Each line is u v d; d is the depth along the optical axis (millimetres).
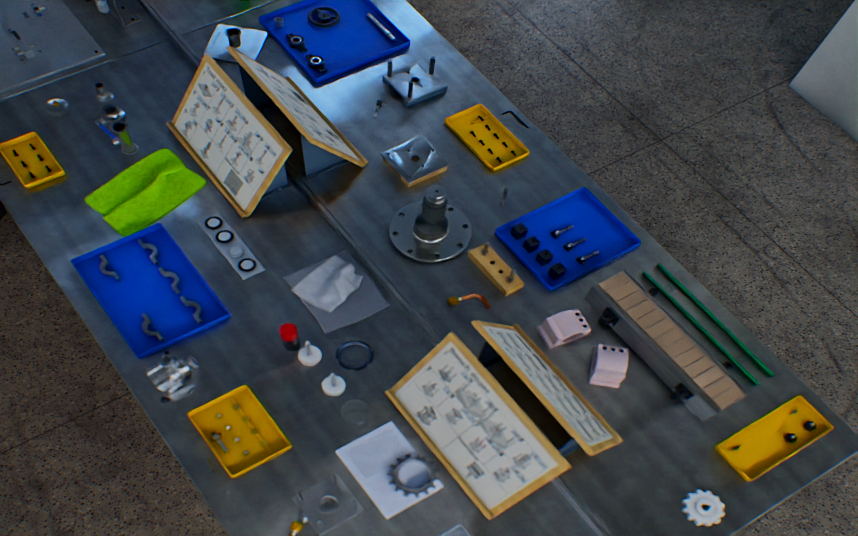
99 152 2748
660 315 2439
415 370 2316
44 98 2838
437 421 2306
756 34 4290
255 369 2428
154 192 2672
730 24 4312
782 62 4210
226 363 2432
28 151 2731
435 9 4250
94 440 3138
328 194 2721
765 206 3796
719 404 2321
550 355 2499
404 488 2271
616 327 2503
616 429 2403
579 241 2674
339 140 2761
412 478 2306
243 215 2635
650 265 2662
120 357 2423
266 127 2486
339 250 2626
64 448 3118
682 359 2378
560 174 2807
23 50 2870
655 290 2506
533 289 2599
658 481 2339
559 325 2463
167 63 2937
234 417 2356
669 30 4270
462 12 4250
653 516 2293
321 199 2664
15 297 3390
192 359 2356
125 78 2896
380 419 2379
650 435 2400
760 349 2546
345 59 2985
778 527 3125
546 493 2307
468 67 3003
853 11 3608
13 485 3045
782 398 2475
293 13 3074
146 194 2662
